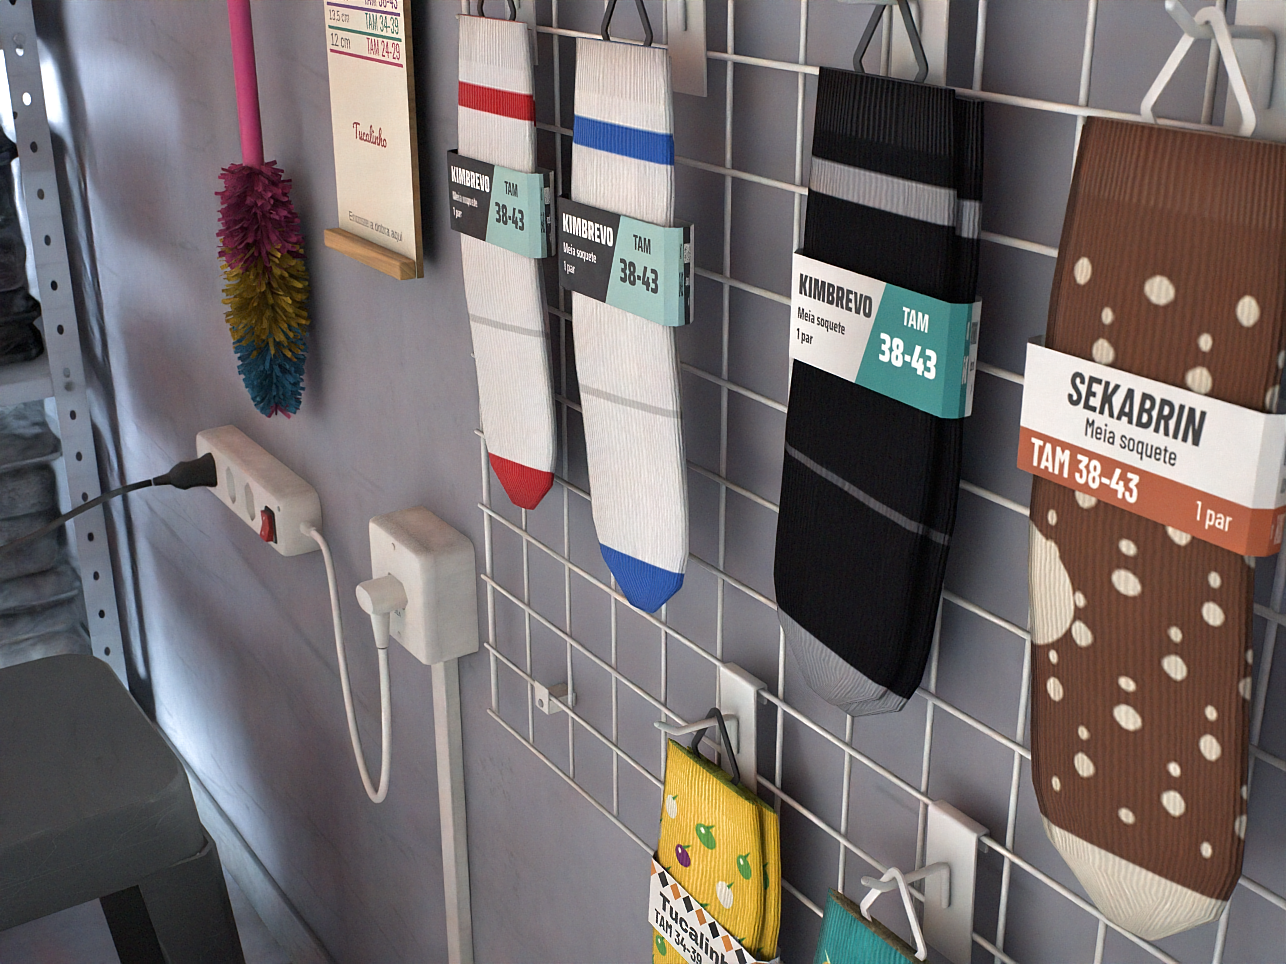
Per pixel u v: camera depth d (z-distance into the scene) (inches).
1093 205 18.86
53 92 68.22
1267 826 21.43
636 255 27.35
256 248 45.61
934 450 23.17
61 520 52.91
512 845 43.31
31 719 47.63
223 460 54.12
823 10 25.53
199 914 44.99
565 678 38.43
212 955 45.52
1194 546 18.53
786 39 26.45
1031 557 21.00
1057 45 21.66
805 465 25.74
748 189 28.19
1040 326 23.00
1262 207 16.94
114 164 62.52
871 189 23.10
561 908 41.45
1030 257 22.89
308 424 49.98
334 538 50.16
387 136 38.72
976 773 26.29
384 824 51.87
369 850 53.72
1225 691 18.69
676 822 32.03
